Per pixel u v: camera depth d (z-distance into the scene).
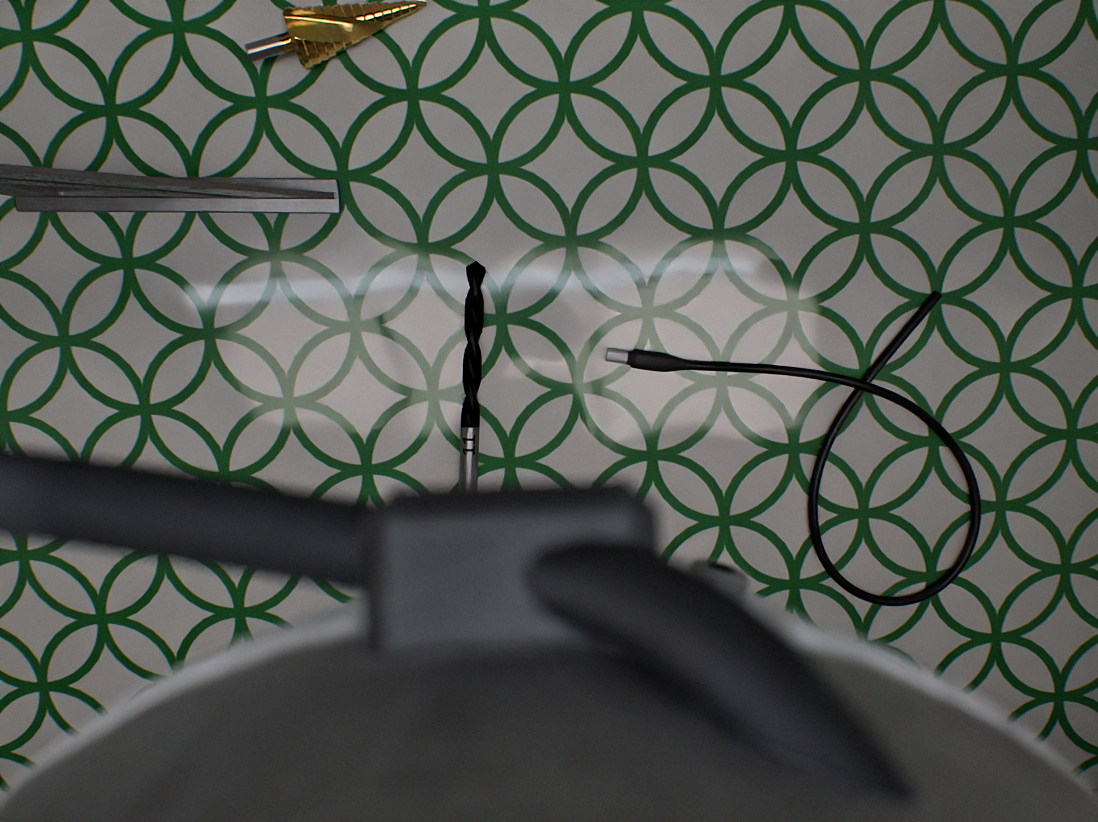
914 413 0.507
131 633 0.525
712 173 0.491
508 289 0.499
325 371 0.504
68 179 0.399
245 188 0.447
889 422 0.514
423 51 0.478
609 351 0.497
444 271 0.496
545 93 0.483
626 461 0.515
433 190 0.489
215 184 0.435
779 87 0.484
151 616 0.524
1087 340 0.509
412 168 0.487
